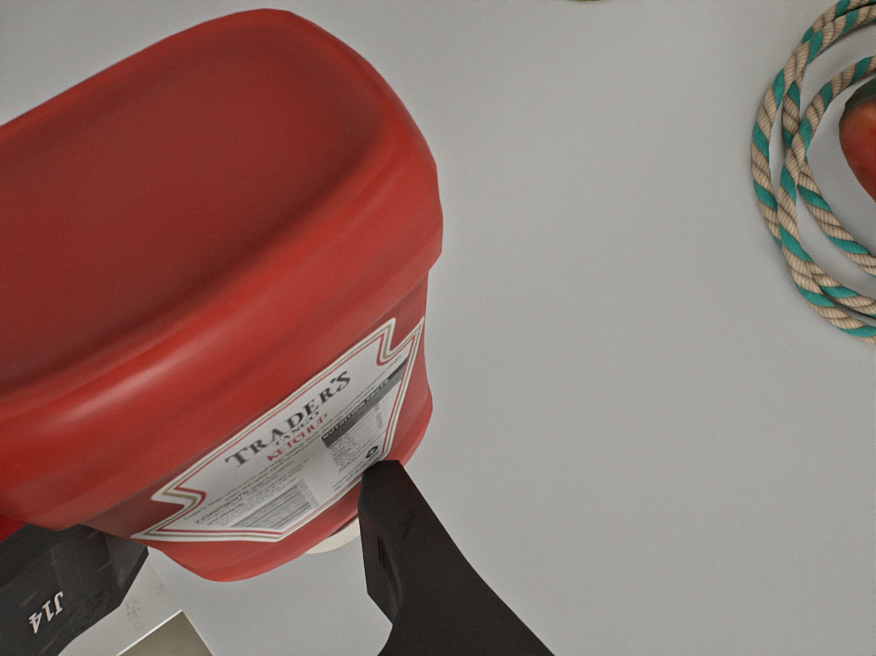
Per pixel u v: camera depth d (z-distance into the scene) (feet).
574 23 1.198
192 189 0.321
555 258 1.145
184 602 1.030
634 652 1.080
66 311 0.296
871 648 1.114
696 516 1.115
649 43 1.207
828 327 1.174
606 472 1.110
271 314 0.310
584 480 1.105
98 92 0.340
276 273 0.304
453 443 1.094
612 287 1.148
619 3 1.211
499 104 1.168
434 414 1.096
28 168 0.325
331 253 0.315
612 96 1.189
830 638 1.110
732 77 1.213
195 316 0.294
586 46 1.195
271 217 0.316
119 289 0.301
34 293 0.299
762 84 1.217
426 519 0.544
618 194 1.168
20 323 0.293
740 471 1.130
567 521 1.095
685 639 1.090
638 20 1.210
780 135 1.208
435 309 1.117
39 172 0.324
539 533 1.089
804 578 1.118
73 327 0.293
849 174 1.211
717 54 1.216
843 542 1.131
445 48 1.172
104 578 0.581
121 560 0.602
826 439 1.150
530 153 1.163
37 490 0.306
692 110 1.199
